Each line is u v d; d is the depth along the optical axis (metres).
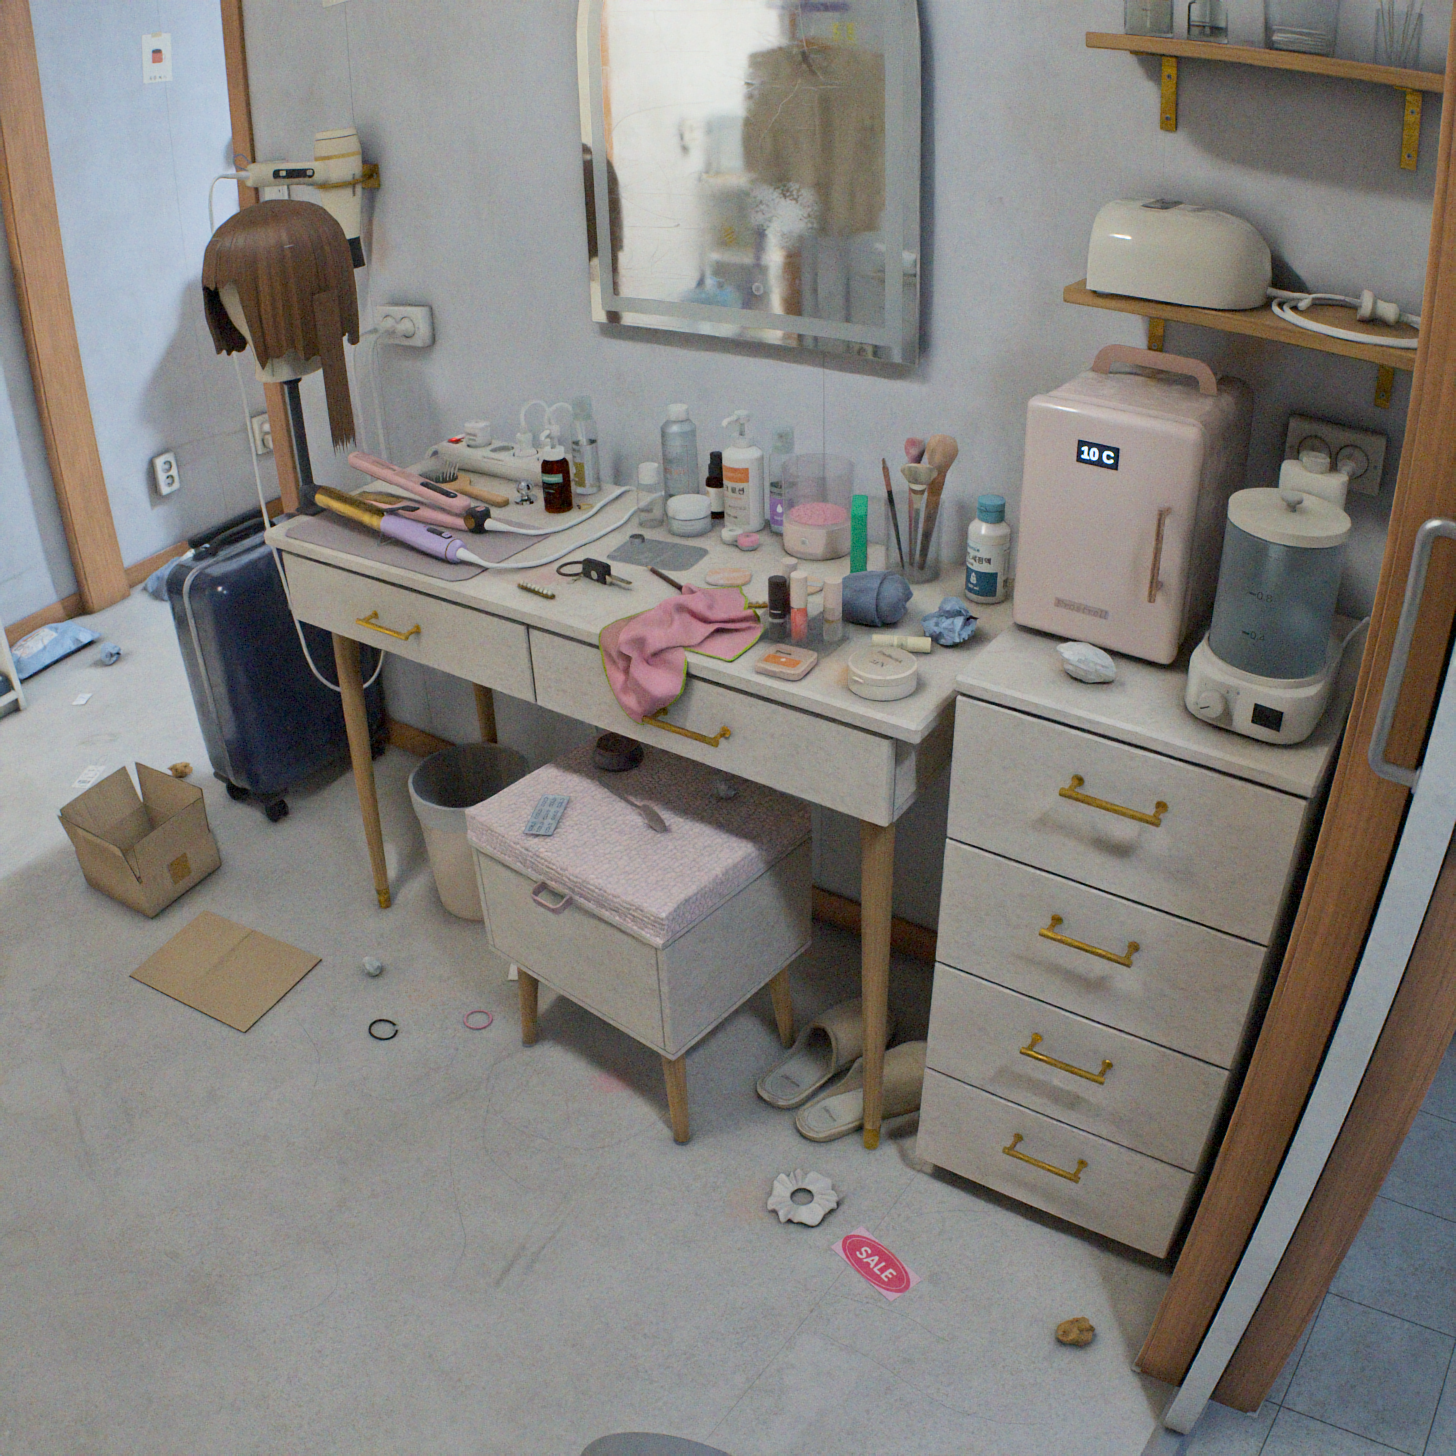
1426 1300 1.431
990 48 1.345
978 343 1.552
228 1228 1.627
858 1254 1.600
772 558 1.689
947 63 1.385
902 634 1.493
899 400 1.657
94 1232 1.600
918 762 1.436
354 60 1.902
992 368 1.557
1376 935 0.897
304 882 2.318
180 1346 1.448
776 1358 1.464
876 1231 1.632
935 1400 1.397
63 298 2.988
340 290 1.733
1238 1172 1.174
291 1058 1.925
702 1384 1.434
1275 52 1.041
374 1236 1.630
